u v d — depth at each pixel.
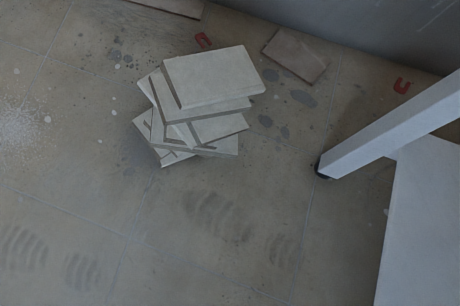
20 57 1.183
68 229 1.015
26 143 1.093
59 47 1.194
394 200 0.803
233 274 0.979
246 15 1.231
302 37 1.205
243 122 0.943
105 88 1.148
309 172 1.064
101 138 1.098
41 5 1.245
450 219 0.789
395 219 0.790
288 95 1.140
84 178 1.060
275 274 0.979
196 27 1.217
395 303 0.738
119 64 1.175
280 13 1.185
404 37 1.098
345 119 1.115
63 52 1.188
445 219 0.789
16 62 1.177
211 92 0.919
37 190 1.049
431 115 0.744
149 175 1.063
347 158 0.947
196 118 0.926
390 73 1.163
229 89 0.924
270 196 1.043
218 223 1.020
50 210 1.032
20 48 1.194
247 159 1.077
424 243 0.774
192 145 0.943
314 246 1.001
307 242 1.004
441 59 1.111
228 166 1.070
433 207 0.797
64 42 1.200
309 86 1.150
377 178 1.060
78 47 1.194
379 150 0.880
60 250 0.998
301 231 1.013
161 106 0.919
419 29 1.063
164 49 1.191
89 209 1.033
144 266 0.985
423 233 0.780
